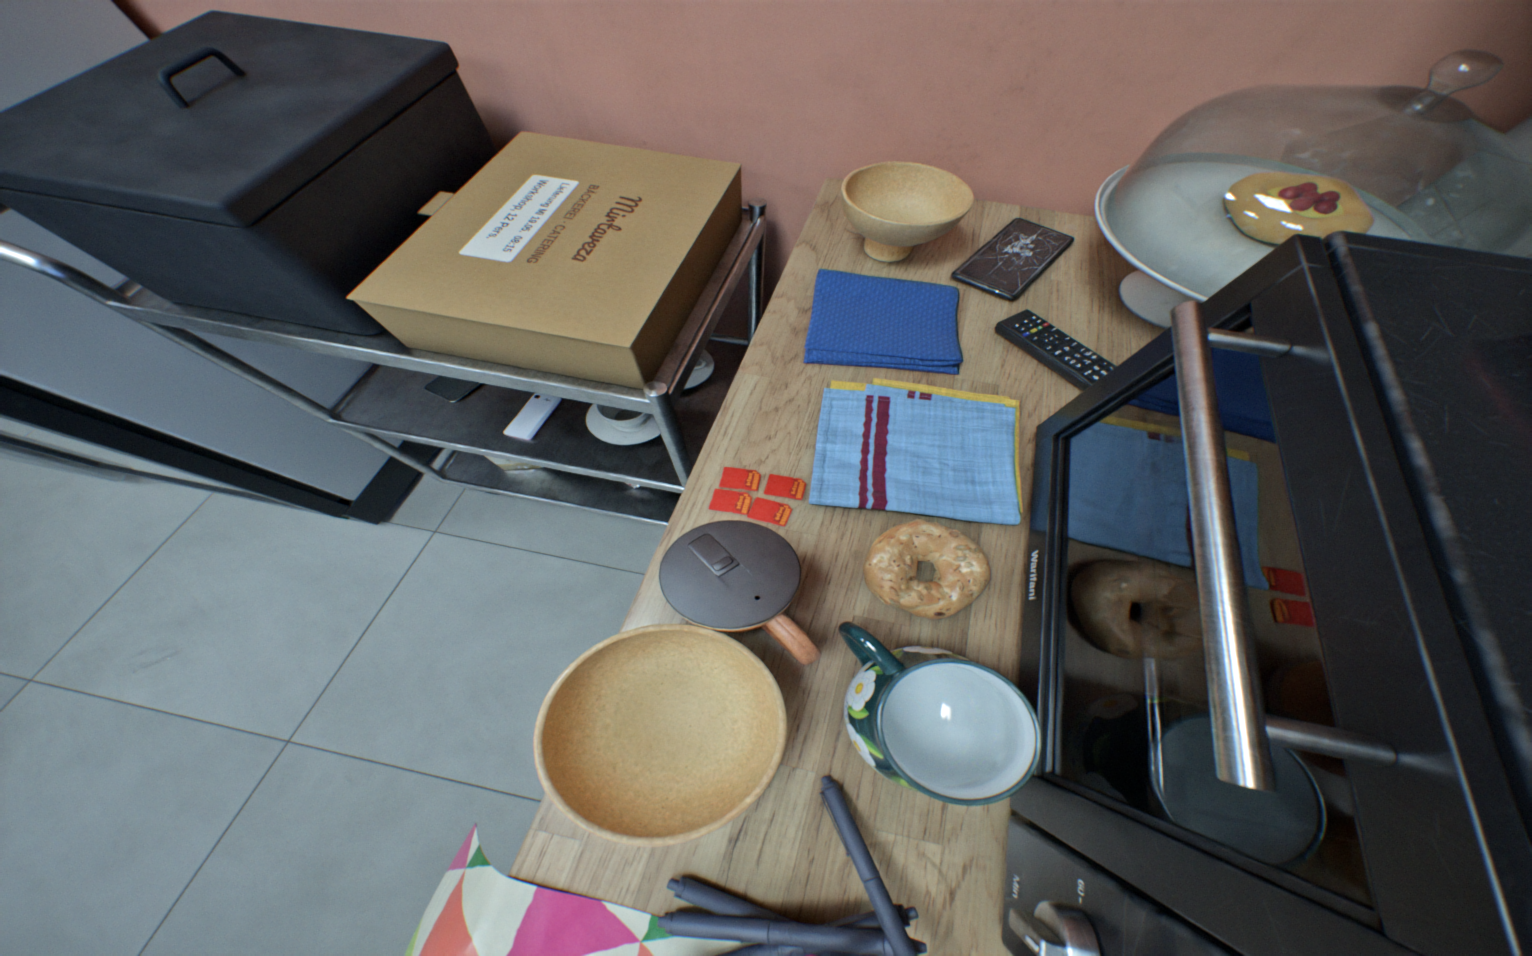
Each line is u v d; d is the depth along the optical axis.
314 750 1.070
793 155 0.662
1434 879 0.129
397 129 0.530
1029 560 0.385
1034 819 0.284
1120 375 0.345
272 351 0.918
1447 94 0.473
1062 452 0.403
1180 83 0.506
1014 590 0.400
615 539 1.322
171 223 0.446
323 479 1.098
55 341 0.662
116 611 1.193
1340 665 0.164
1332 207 0.446
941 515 0.415
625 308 0.505
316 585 1.238
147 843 0.986
